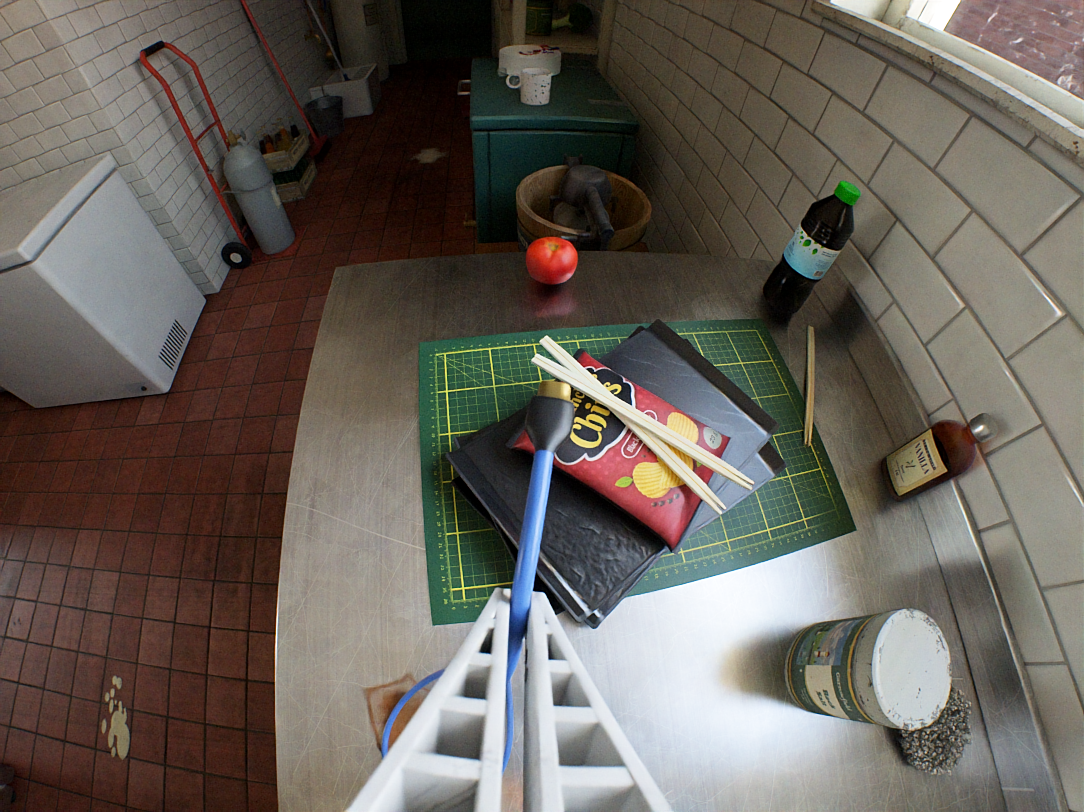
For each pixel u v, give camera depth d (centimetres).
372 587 33.5
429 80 325.9
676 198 102.4
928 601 32.7
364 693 28.8
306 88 246.4
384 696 28.8
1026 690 22.1
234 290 174.4
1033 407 25.1
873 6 36.8
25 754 68.9
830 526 37.1
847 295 48.8
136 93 99.1
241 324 163.3
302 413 41.6
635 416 32.8
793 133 53.9
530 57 106.4
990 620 27.2
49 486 117.6
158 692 88.9
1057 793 17.0
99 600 99.6
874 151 39.5
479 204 116.2
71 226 85.0
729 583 34.6
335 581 33.4
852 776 24.7
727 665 30.9
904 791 23.2
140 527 115.0
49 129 84.6
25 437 127.3
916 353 39.3
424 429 41.1
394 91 310.5
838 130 44.5
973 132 26.0
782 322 51.7
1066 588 21.0
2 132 78.1
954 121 27.7
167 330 138.0
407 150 243.1
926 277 36.3
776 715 28.3
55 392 124.0
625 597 33.8
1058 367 22.4
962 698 25.4
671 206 106.1
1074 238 19.5
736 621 32.8
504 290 51.4
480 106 96.2
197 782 77.6
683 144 92.4
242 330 161.8
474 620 32.4
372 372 44.6
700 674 30.6
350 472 38.7
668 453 31.9
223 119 157.0
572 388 36.0
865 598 33.3
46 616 92.8
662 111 99.8
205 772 79.7
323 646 30.5
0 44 58.8
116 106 91.8
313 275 179.0
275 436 137.1
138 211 114.0
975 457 31.7
